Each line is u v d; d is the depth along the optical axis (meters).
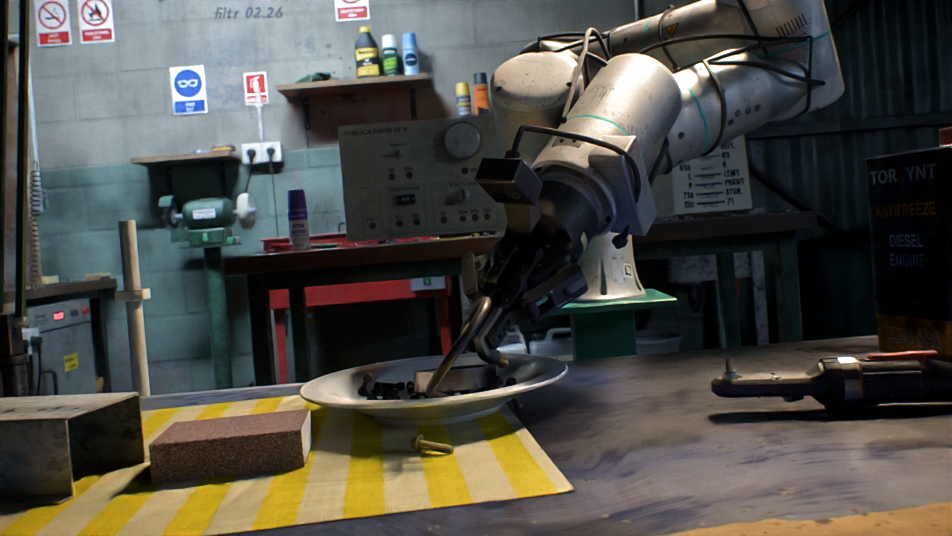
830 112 4.038
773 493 0.436
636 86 0.822
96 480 0.568
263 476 0.545
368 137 2.123
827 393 0.592
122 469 0.592
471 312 0.655
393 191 2.127
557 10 3.709
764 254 4.047
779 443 0.528
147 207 3.682
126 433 0.606
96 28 3.660
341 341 3.713
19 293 0.808
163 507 0.494
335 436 0.642
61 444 0.527
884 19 4.044
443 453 0.566
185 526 0.456
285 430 0.556
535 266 0.716
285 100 3.687
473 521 0.430
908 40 4.048
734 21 1.073
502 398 0.648
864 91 4.048
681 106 0.873
